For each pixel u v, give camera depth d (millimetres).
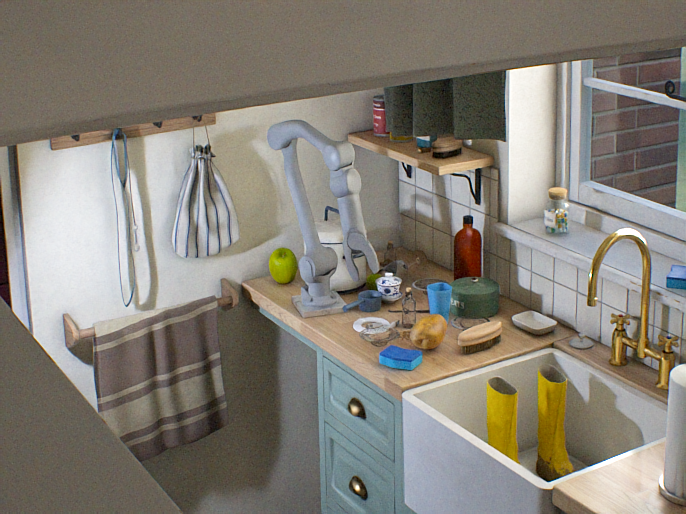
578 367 3189
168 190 3667
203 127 3683
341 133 3942
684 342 3001
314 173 3921
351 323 3496
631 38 537
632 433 3030
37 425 202
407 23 473
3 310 254
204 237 3706
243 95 444
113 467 187
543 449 3139
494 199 3630
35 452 193
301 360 4048
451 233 3860
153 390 3682
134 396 3650
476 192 3696
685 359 3007
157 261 3698
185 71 429
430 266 3942
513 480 2672
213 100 438
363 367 3239
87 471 186
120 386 3619
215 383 3794
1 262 3481
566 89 3553
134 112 423
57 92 407
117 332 3574
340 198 3432
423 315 3537
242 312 3892
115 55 415
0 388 216
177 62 427
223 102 487
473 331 3269
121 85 418
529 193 3620
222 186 3680
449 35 485
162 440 3737
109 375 3584
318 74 458
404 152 3689
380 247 4117
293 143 3573
